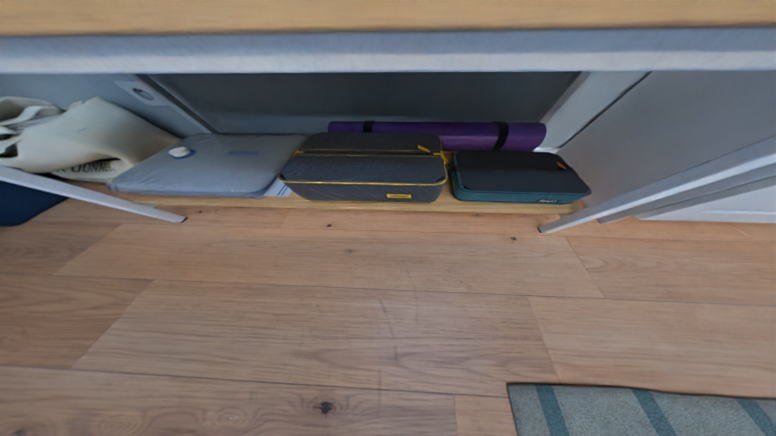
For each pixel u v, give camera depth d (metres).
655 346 0.319
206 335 0.338
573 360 0.308
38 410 0.277
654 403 0.268
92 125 0.482
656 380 0.290
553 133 0.588
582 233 0.478
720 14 0.078
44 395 0.287
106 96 0.522
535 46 0.103
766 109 0.271
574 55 0.107
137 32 0.093
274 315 0.359
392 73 0.434
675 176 0.239
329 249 0.456
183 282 0.405
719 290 0.379
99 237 0.489
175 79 0.468
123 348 0.326
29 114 0.506
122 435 0.259
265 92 0.492
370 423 0.264
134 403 0.280
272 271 0.419
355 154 0.360
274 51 0.110
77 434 0.260
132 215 0.540
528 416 0.261
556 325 0.342
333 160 0.347
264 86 0.476
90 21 0.089
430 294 0.381
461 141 0.473
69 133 0.454
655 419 0.257
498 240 0.467
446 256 0.439
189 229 0.503
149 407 0.277
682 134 0.353
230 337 0.335
